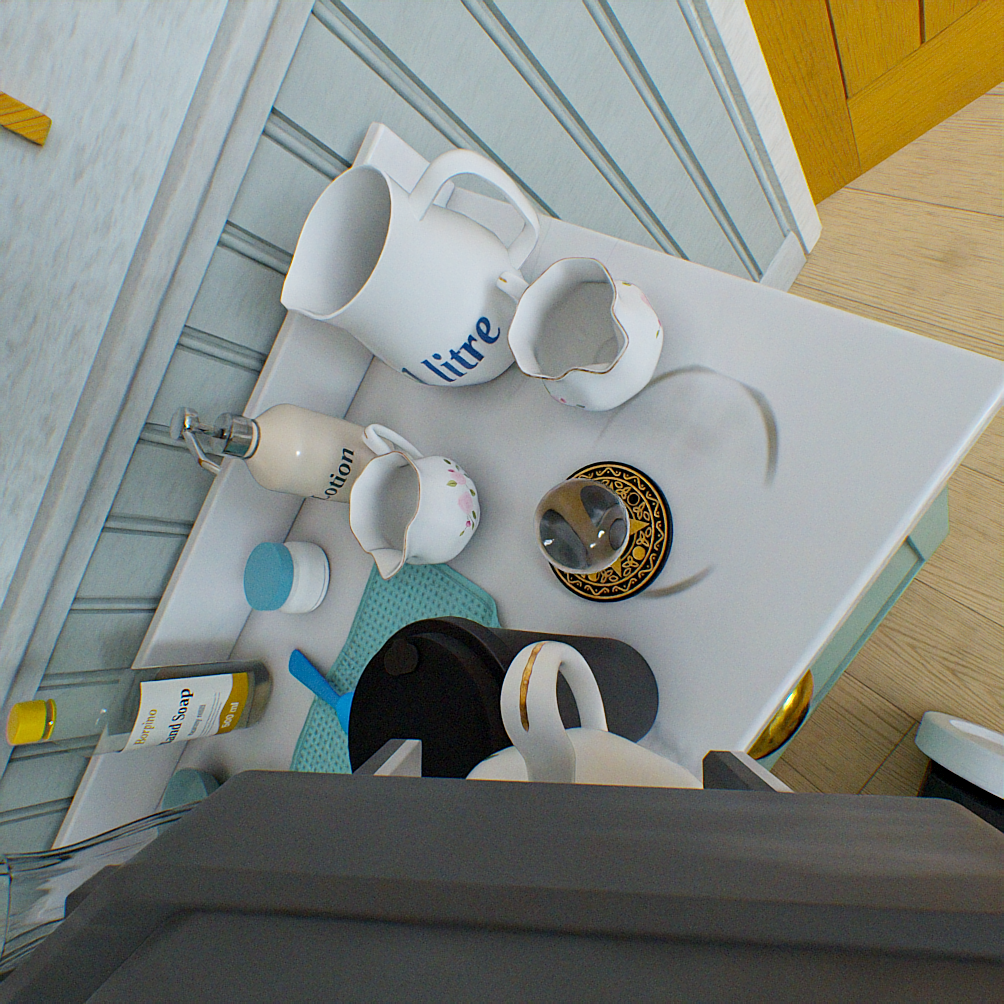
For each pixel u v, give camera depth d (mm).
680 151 763
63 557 500
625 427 388
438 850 58
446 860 57
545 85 595
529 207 371
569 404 369
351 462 477
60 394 461
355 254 424
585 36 589
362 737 247
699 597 340
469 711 215
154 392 486
